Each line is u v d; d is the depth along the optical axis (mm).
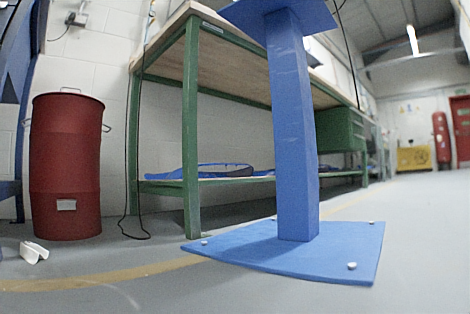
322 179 2771
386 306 244
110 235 724
